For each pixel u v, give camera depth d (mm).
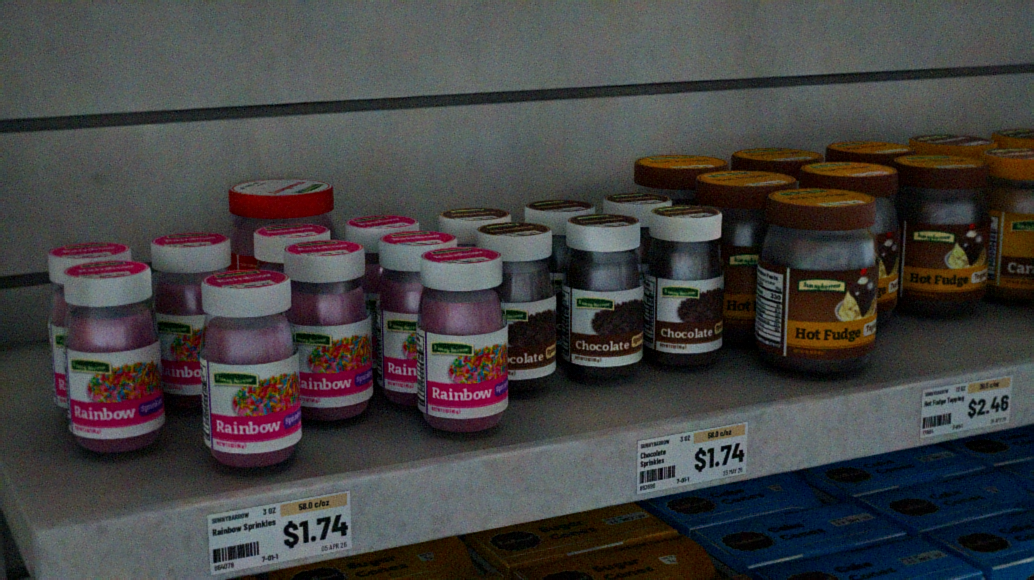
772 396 869
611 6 1123
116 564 686
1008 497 1115
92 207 985
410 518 748
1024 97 1324
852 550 1016
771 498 1109
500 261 788
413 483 745
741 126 1197
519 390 863
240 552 711
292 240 838
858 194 913
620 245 869
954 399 895
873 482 1140
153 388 768
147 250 1007
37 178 965
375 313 871
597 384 893
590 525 1060
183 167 1006
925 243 1019
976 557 1004
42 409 848
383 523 742
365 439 798
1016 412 921
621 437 794
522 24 1094
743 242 946
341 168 1056
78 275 750
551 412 842
